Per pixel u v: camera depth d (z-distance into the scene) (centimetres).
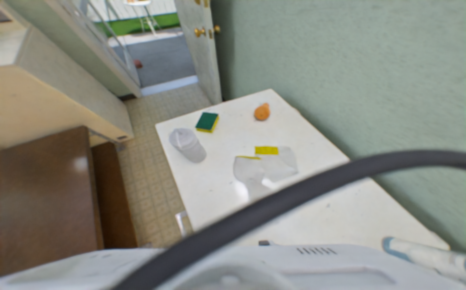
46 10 96.6
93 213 73.2
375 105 40.0
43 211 73.2
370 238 35.8
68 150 92.3
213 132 52.6
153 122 160.5
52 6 95.4
